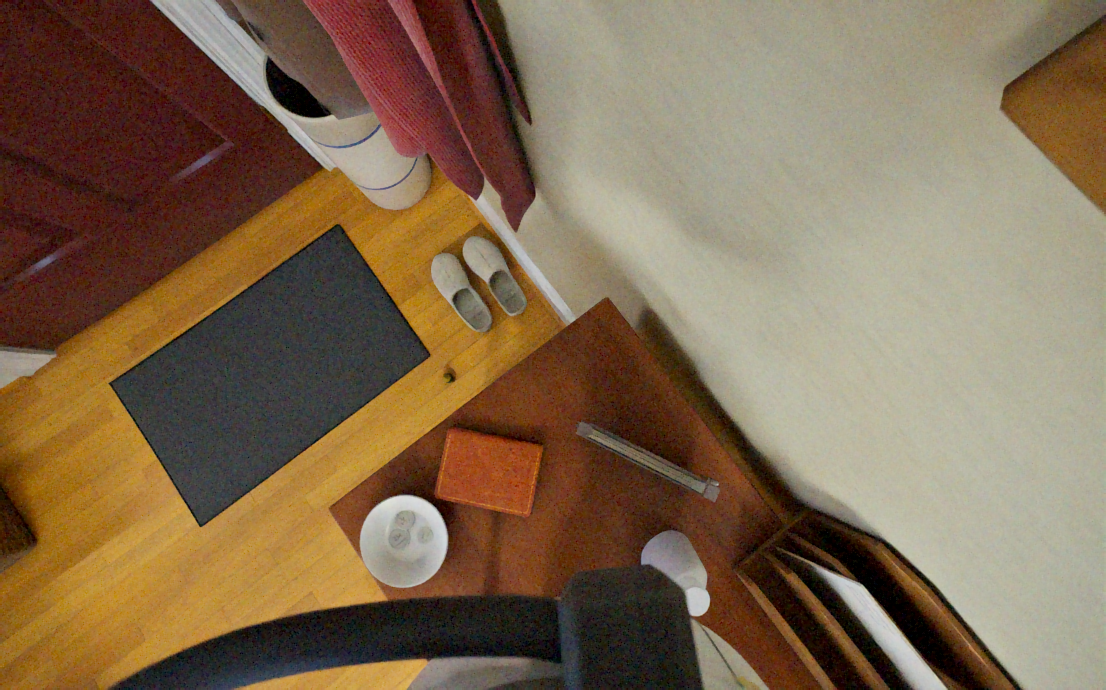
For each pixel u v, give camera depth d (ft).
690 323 1.484
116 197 3.570
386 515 1.589
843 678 1.532
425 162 4.316
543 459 1.651
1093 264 0.441
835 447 1.145
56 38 2.626
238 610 4.096
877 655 1.397
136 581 4.136
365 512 1.636
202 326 4.384
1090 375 0.509
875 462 1.021
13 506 4.205
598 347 1.697
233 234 4.505
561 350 1.697
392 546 1.591
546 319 4.374
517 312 4.317
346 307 4.393
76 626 4.100
